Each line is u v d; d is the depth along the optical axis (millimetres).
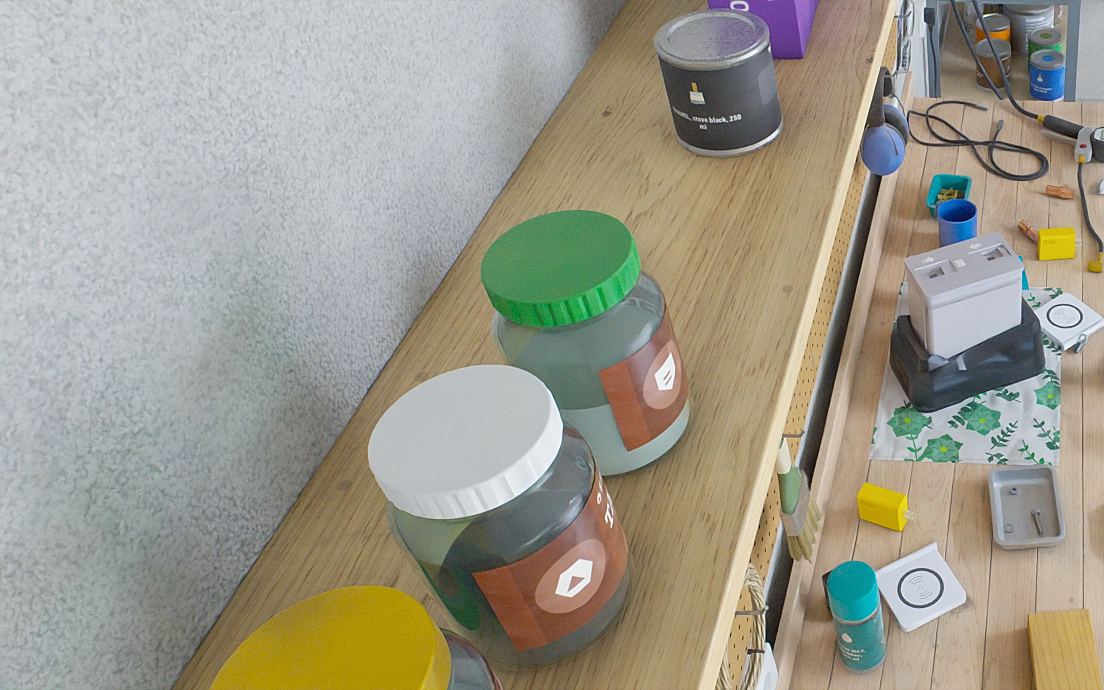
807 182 738
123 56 428
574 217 512
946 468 1747
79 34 408
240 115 491
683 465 555
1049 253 2121
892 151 1902
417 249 634
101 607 428
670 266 671
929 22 2714
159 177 448
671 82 728
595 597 462
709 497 540
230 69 484
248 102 496
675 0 931
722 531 525
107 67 421
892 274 2100
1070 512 1685
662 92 821
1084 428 1813
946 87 3337
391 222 608
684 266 671
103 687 430
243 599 495
